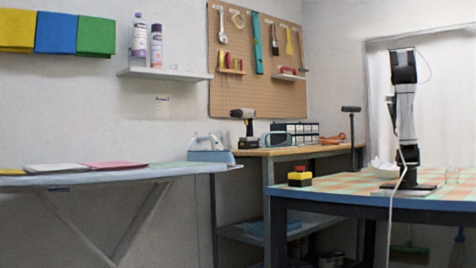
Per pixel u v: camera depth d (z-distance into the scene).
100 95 1.518
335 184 1.367
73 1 1.426
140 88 1.658
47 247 1.300
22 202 1.247
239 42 2.073
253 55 2.146
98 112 1.509
